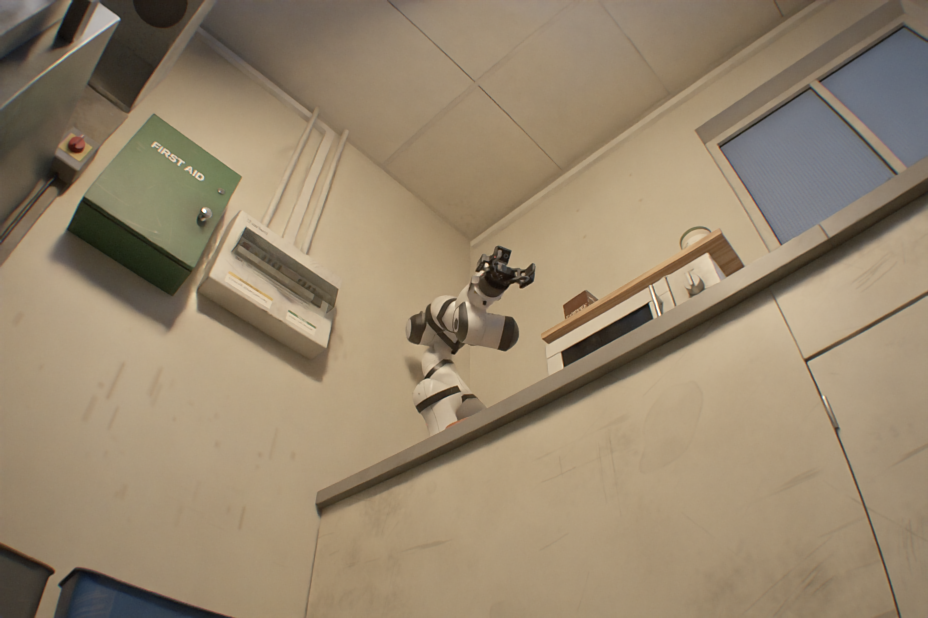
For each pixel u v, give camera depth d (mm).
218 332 1442
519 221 2588
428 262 2429
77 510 949
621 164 2238
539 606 804
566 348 1327
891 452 548
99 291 1217
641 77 2158
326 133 2279
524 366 2033
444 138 2411
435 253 2512
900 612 447
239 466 1295
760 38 1930
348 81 2214
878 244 686
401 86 2232
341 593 1164
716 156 1964
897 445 546
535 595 821
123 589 711
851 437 597
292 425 1481
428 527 1086
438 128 2376
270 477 1346
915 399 553
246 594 1134
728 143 1979
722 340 823
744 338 794
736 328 814
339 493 1342
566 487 899
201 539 1125
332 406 1625
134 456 1103
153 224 1264
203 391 1321
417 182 2582
